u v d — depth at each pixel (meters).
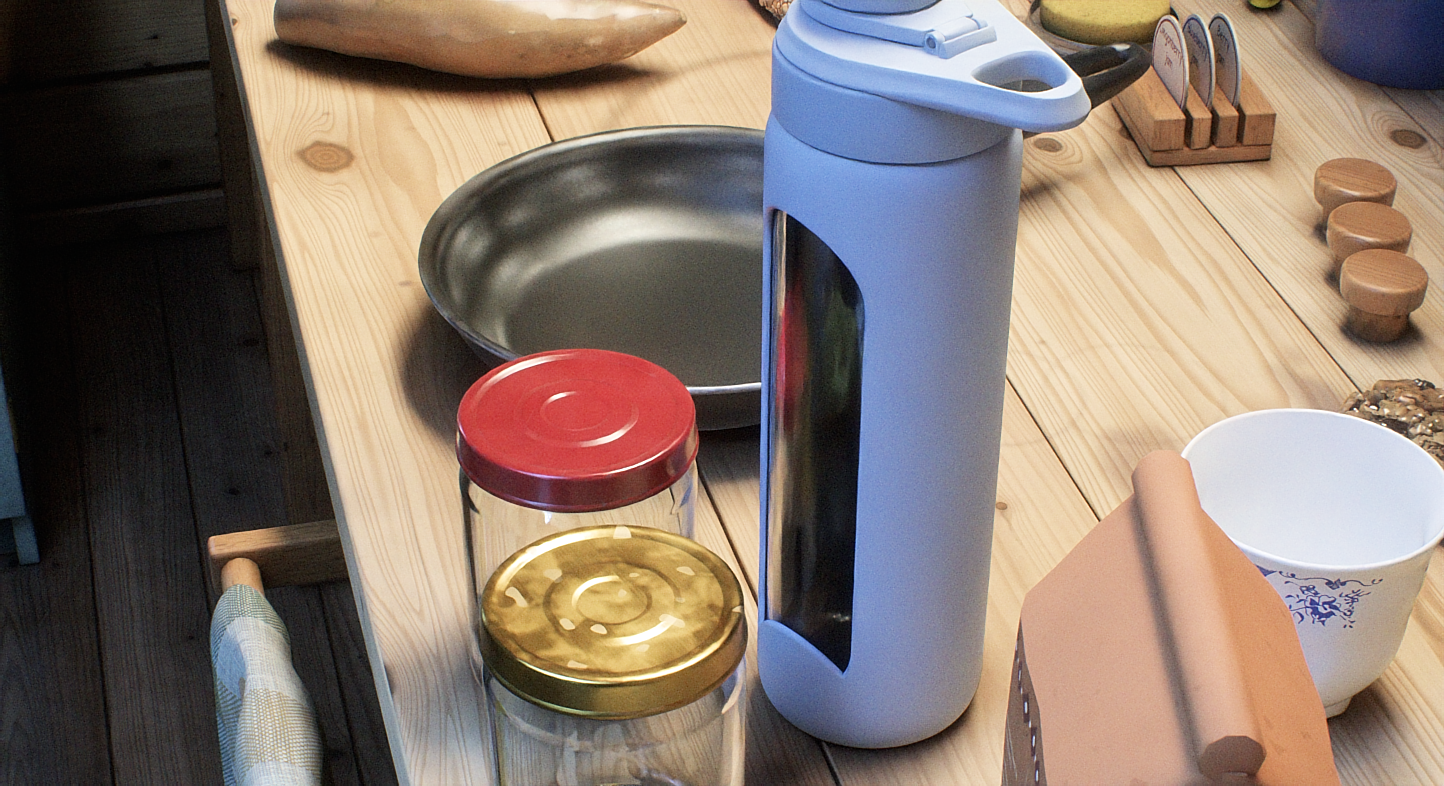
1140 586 0.537
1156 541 0.534
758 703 0.830
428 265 0.980
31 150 2.617
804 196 0.710
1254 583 0.555
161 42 2.592
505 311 1.017
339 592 2.193
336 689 2.086
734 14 1.262
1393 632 0.793
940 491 0.756
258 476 2.334
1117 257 1.068
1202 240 1.081
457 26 1.169
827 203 0.705
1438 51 1.189
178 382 2.463
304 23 1.201
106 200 2.686
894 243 0.706
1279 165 1.137
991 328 0.737
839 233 0.708
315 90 1.192
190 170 2.676
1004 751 0.584
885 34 0.693
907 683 0.792
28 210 2.669
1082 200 1.109
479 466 0.779
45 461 2.351
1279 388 0.987
